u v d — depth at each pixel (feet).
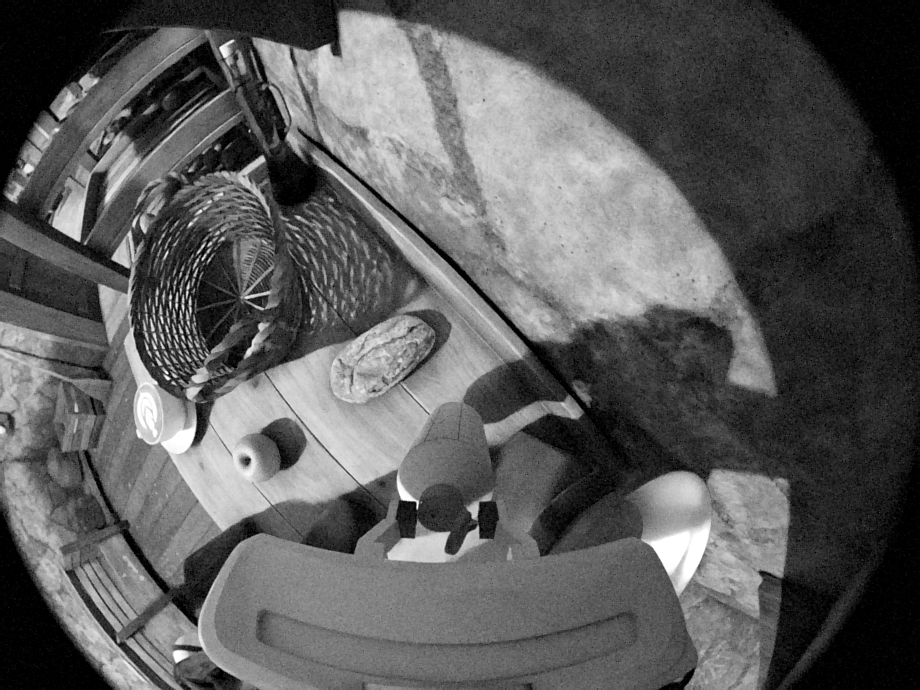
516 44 0.248
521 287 0.909
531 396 1.320
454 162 0.653
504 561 0.303
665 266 0.404
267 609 0.181
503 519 0.409
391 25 0.307
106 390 2.767
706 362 0.450
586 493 0.619
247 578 0.211
